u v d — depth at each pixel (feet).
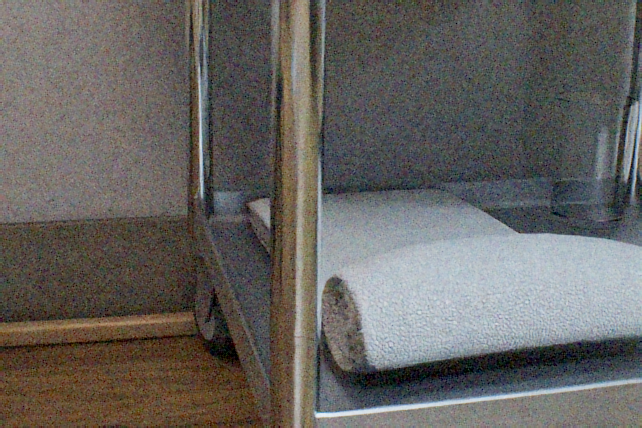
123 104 2.607
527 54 2.842
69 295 2.684
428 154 2.855
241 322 1.686
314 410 1.336
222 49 2.629
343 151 2.791
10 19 2.476
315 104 1.211
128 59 2.577
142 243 2.692
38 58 2.521
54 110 2.568
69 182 2.630
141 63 2.588
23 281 2.642
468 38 2.785
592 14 2.856
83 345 2.660
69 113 2.580
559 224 2.582
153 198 2.698
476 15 2.771
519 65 2.845
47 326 2.639
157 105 2.630
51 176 2.614
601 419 1.462
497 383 1.632
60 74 2.546
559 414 1.440
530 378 1.652
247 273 2.160
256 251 2.314
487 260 1.584
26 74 2.525
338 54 2.709
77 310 2.701
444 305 1.524
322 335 1.826
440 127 2.840
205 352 2.636
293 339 1.290
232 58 2.642
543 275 1.587
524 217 2.643
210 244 2.117
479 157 2.896
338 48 2.704
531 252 1.617
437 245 1.623
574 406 1.443
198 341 2.708
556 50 2.860
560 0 2.819
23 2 2.472
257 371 1.530
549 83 2.884
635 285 1.627
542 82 2.878
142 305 2.742
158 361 2.572
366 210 2.410
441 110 2.826
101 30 2.540
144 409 2.302
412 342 1.505
